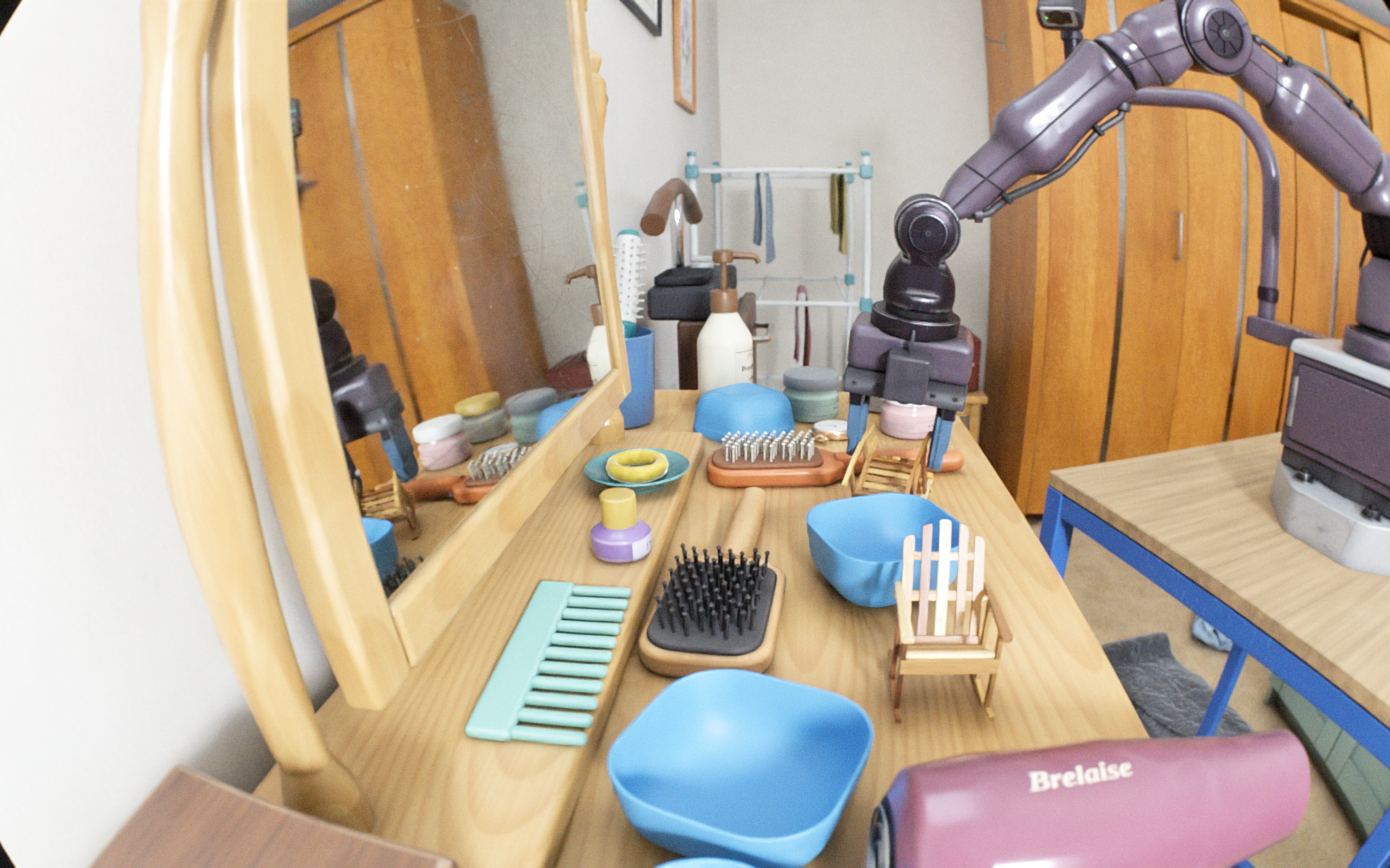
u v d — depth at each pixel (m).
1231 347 2.113
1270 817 0.180
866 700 0.376
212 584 0.197
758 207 2.042
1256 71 0.372
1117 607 1.881
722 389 0.823
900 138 2.632
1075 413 2.282
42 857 0.146
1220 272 2.037
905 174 2.677
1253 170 1.888
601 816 0.299
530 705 0.345
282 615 0.223
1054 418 2.298
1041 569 0.497
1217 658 1.557
